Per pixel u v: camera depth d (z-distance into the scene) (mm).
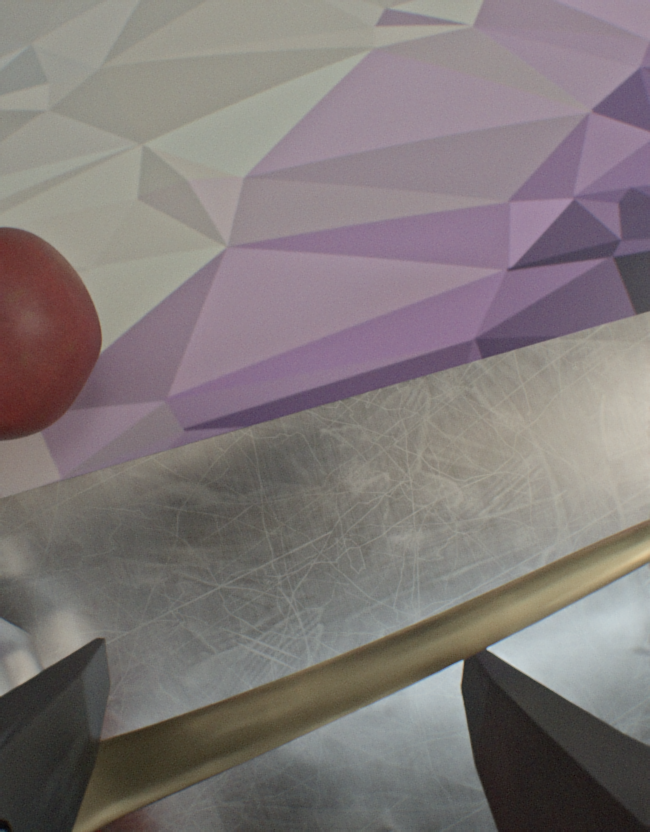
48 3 249
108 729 244
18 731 83
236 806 247
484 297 261
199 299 251
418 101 261
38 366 191
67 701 97
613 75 270
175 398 249
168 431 248
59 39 249
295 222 255
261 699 108
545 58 267
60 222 247
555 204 265
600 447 265
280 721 106
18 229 202
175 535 249
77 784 99
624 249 267
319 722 106
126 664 246
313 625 253
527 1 268
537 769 88
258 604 251
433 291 259
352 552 255
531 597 109
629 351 267
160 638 247
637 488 266
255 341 252
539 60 267
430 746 255
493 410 261
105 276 248
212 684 248
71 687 98
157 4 253
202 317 251
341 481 255
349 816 251
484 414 261
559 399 264
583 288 265
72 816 97
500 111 264
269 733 106
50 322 190
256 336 252
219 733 107
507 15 266
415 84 261
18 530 244
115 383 247
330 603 253
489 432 261
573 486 263
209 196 253
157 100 252
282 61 257
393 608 255
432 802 254
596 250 266
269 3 257
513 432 262
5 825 77
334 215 257
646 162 270
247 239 253
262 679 250
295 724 106
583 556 111
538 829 87
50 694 94
